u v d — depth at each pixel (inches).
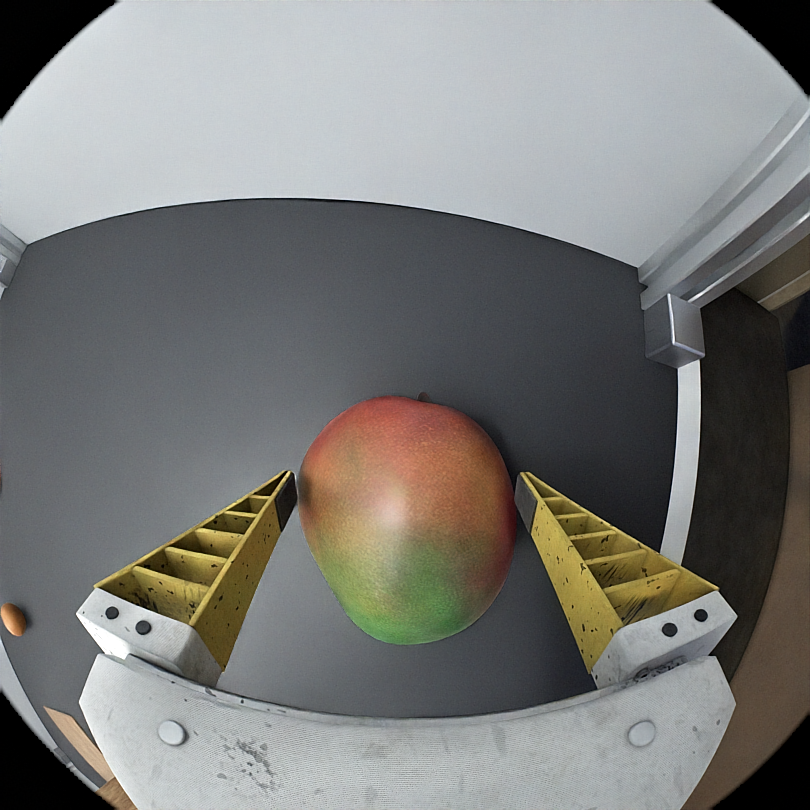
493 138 6.22
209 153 7.11
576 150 5.83
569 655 7.29
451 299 8.87
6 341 8.64
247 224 9.28
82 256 9.29
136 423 8.17
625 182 6.18
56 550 7.22
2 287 9.10
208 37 3.01
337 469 5.12
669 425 8.41
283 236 9.18
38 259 9.47
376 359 8.57
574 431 8.35
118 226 9.48
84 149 5.07
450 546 4.67
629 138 4.86
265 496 4.70
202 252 9.11
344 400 8.39
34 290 9.11
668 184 5.57
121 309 8.80
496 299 8.90
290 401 8.36
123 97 3.78
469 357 8.61
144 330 8.66
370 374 8.50
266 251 9.09
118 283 8.98
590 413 8.43
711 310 39.92
